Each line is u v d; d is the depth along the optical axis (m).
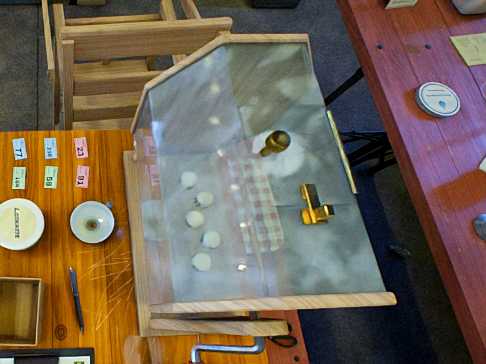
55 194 0.643
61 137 0.685
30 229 0.554
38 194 0.642
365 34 0.806
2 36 1.755
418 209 0.683
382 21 0.822
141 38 0.578
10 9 1.818
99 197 0.645
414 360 1.299
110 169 0.665
